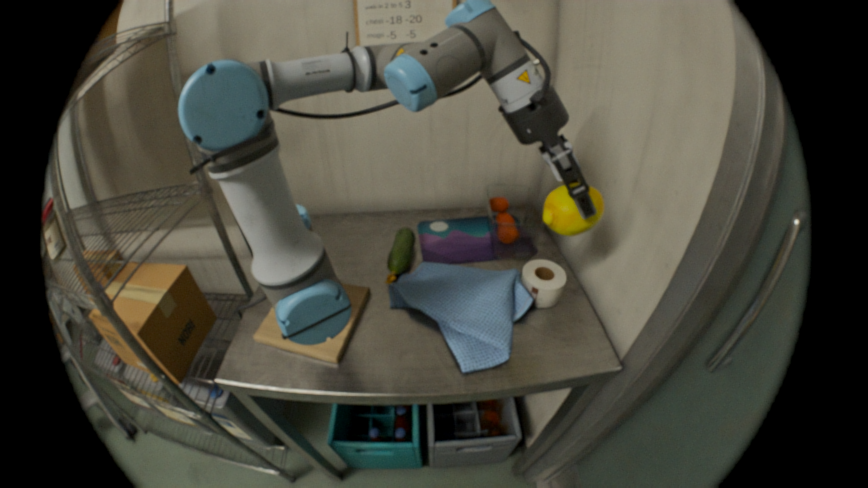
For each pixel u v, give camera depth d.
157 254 0.943
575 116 0.602
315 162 0.787
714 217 0.258
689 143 0.294
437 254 0.700
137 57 0.537
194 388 0.688
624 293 0.463
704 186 0.277
